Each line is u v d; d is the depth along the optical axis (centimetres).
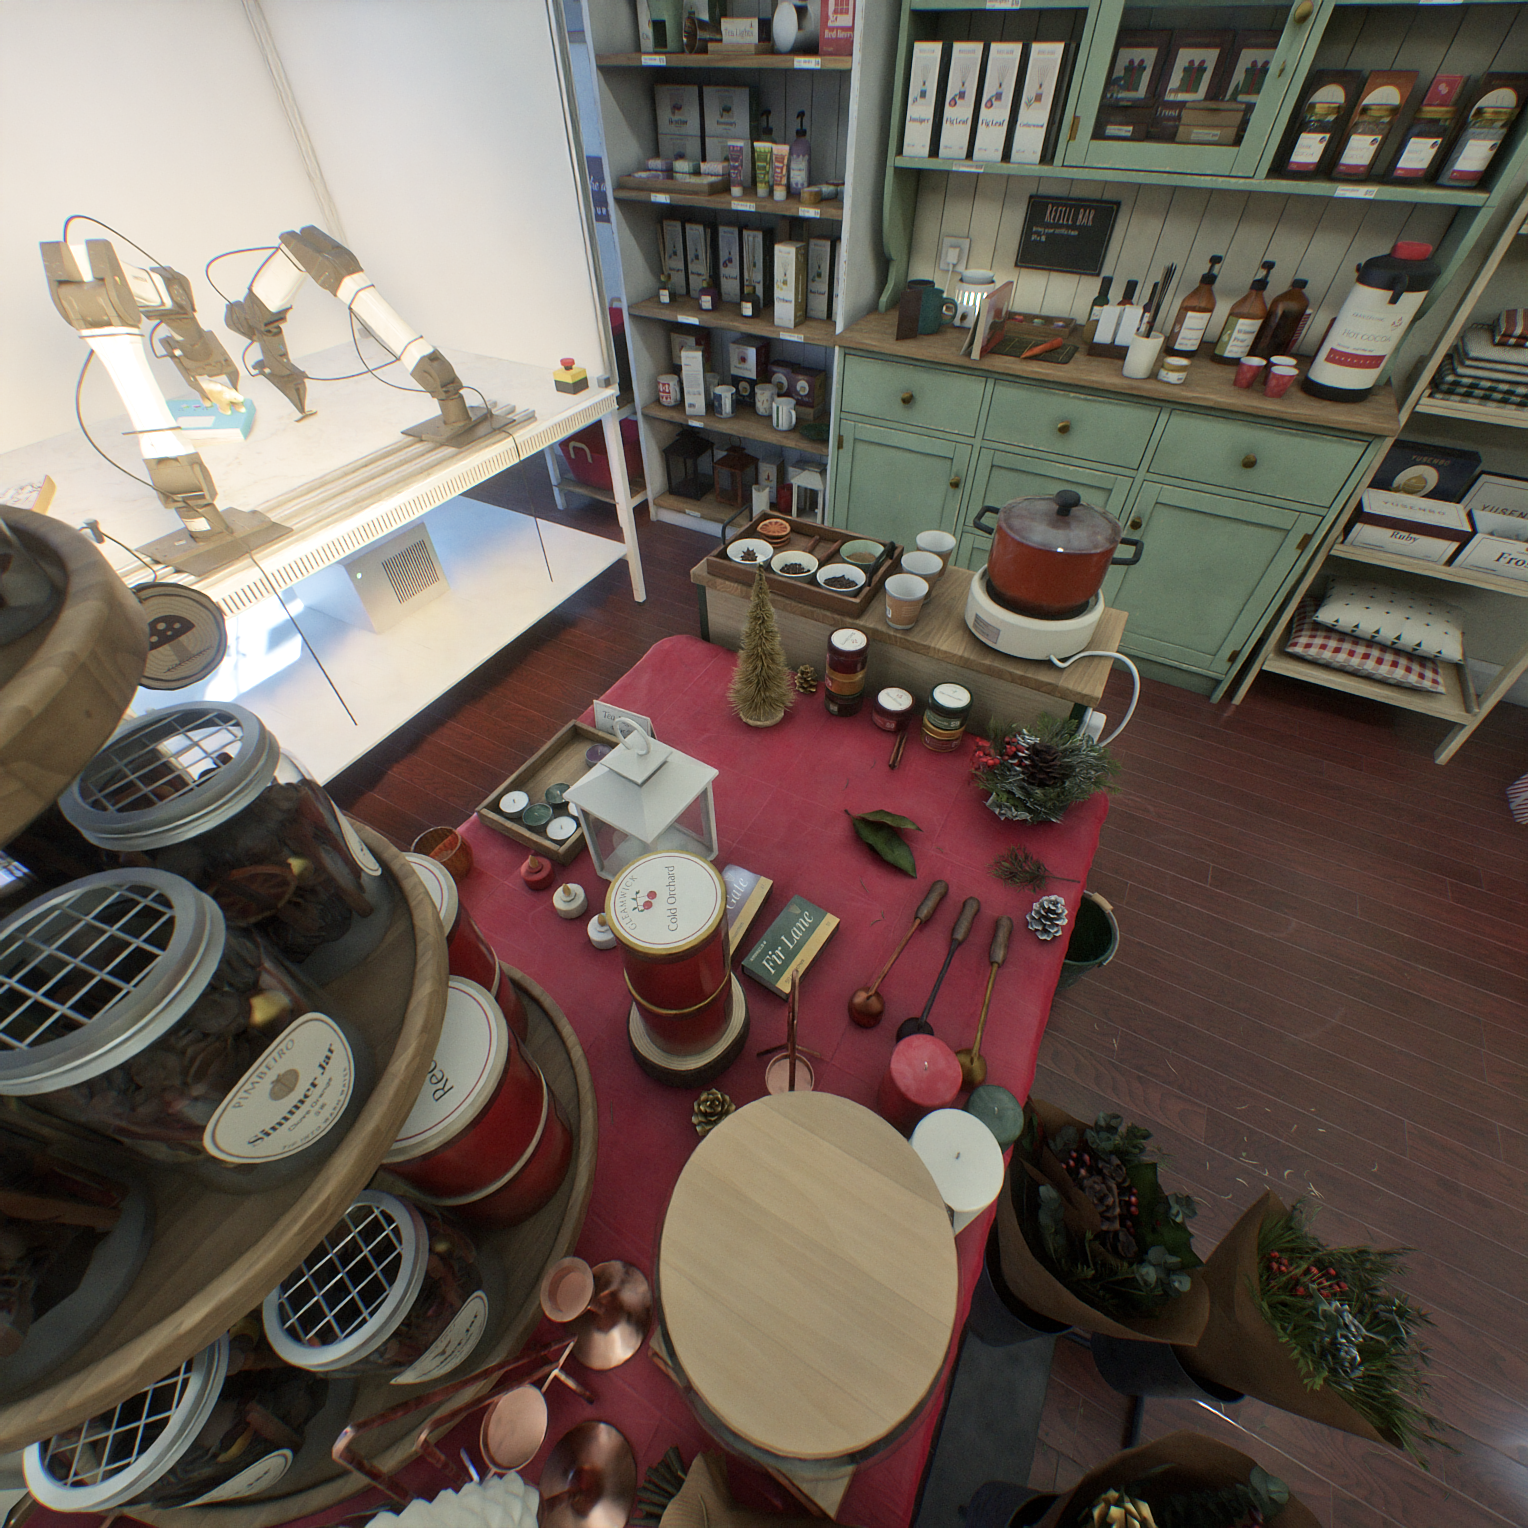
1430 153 145.4
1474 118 141.5
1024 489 206.0
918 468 217.6
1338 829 184.9
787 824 92.2
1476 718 192.3
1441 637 190.1
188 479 124.4
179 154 178.2
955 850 89.3
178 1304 28.8
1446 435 188.2
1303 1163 130.2
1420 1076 141.1
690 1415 52.8
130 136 169.4
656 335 260.7
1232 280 187.0
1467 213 153.8
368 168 196.1
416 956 38.3
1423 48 149.0
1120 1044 145.6
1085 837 90.6
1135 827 185.3
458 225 194.3
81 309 110.5
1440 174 153.4
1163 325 202.3
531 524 253.3
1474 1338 112.8
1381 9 148.4
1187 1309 70.9
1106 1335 102.3
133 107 168.2
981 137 177.7
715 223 241.4
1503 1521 98.9
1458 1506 99.9
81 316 111.1
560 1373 52.3
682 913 53.7
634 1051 68.1
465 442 164.5
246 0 177.8
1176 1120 135.4
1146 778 197.5
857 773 98.6
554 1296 45.9
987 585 99.4
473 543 243.9
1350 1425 71.2
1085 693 92.8
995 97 171.6
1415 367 179.4
